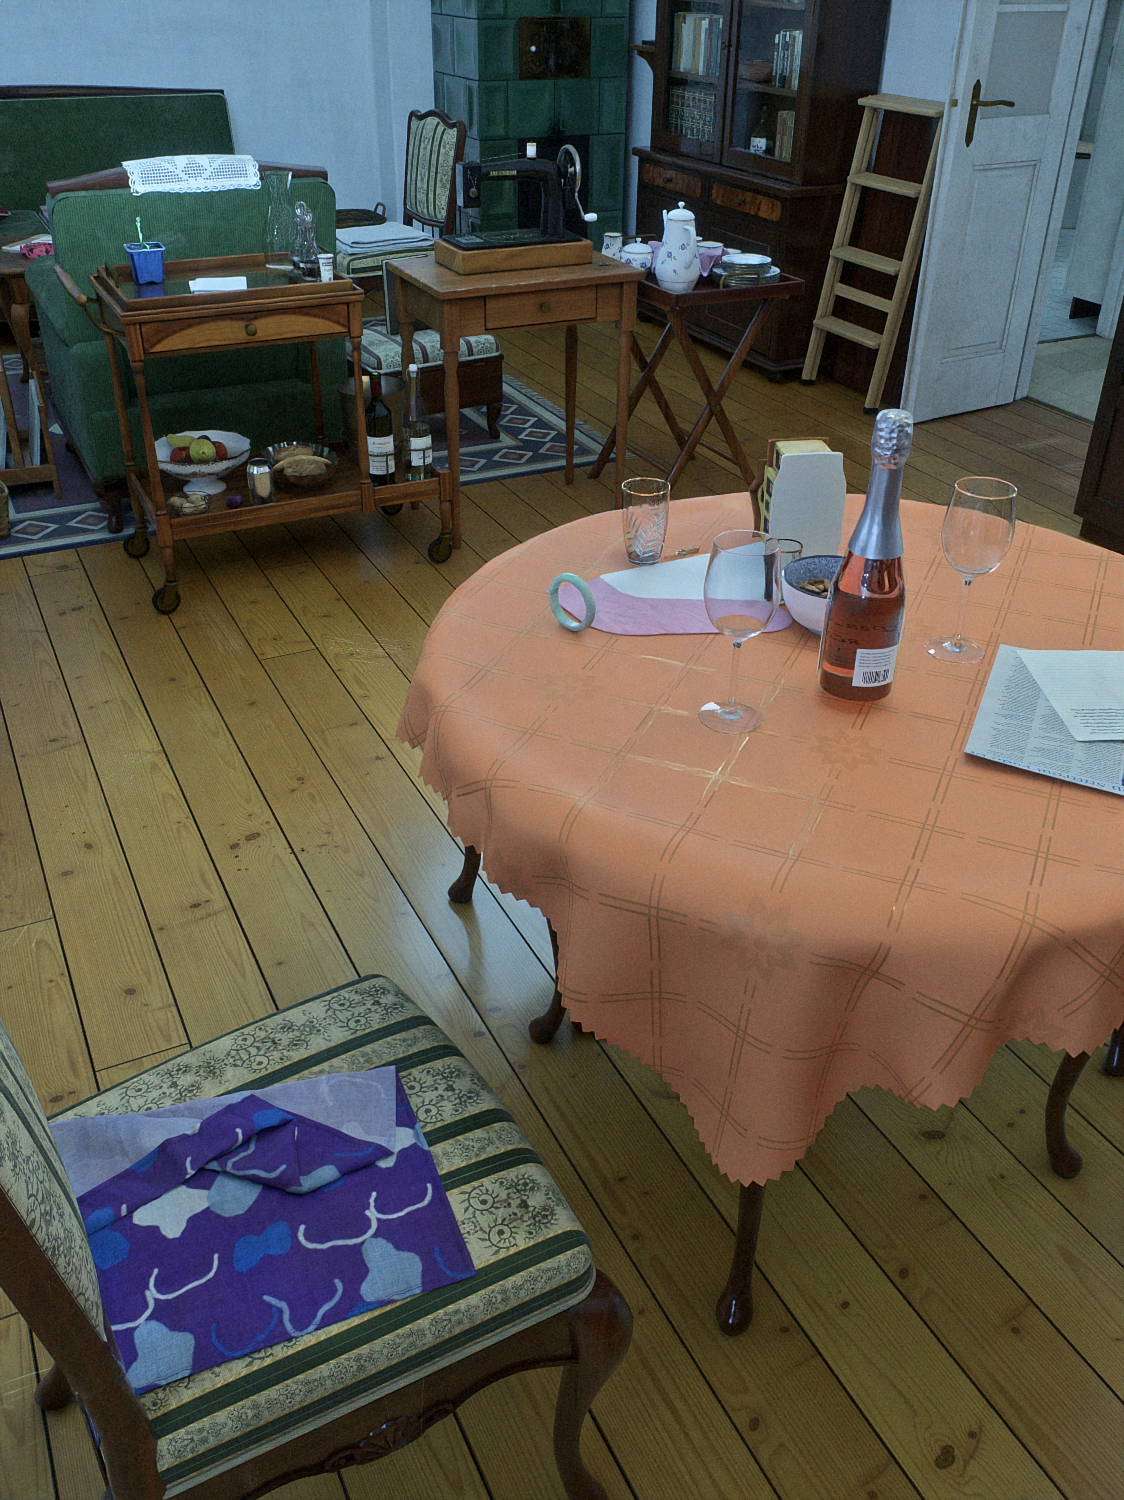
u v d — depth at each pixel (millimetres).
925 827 1248
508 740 1372
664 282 3601
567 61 5875
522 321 3460
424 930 2285
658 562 1771
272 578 3524
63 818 2560
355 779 2691
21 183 5669
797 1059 1186
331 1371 1116
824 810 1271
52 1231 925
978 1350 1616
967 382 4756
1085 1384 1579
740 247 5081
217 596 3424
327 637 3232
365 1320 1139
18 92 5610
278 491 3457
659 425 4672
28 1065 2002
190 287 3122
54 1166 995
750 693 1466
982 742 1381
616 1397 1558
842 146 4745
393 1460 1490
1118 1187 1830
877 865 1194
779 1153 1232
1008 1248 1742
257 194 3462
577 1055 2034
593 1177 1834
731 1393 1564
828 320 4949
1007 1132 1912
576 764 1336
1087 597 1693
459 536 3687
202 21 5893
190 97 5878
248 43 6017
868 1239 1752
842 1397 1561
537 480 4184
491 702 1442
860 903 1138
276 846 2490
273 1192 1234
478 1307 1172
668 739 1380
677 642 1571
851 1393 1566
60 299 3602
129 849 2476
